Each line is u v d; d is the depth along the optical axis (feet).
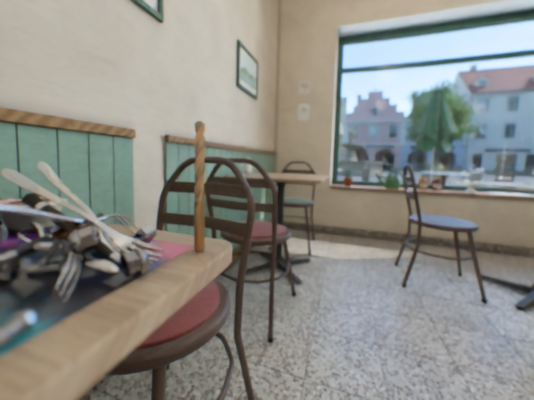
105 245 0.795
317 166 9.652
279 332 3.964
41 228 0.922
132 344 0.531
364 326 4.169
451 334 4.054
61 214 0.828
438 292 5.369
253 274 5.987
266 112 8.885
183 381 3.052
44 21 2.365
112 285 0.663
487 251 8.058
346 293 5.214
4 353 0.437
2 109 2.042
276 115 10.043
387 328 4.137
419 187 8.925
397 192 8.802
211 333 1.846
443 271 6.444
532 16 8.003
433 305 4.864
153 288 0.659
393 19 8.554
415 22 8.712
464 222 5.610
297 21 9.523
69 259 0.653
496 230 7.961
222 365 3.298
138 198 3.531
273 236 3.823
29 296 0.606
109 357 0.479
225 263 0.943
